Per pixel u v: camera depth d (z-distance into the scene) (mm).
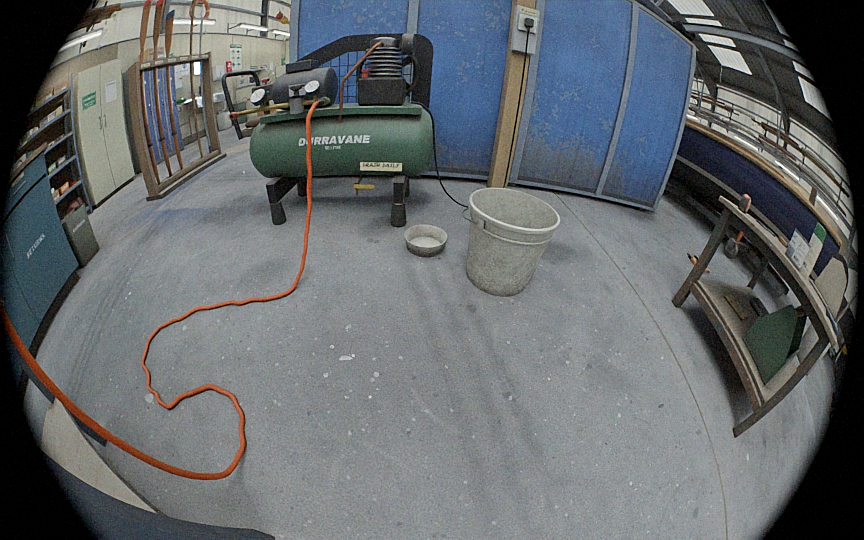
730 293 645
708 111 4940
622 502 307
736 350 432
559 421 489
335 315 694
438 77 1134
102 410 252
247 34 3810
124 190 1689
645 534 220
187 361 495
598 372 587
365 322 686
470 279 838
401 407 513
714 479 240
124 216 1138
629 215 1490
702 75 4139
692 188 2091
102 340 416
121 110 1287
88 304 489
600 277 911
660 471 337
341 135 865
